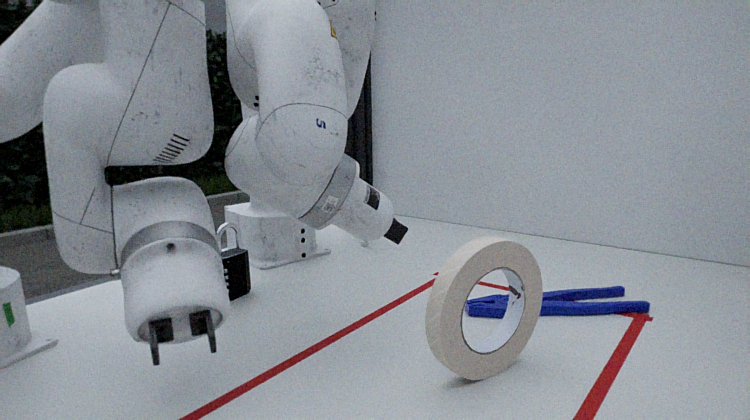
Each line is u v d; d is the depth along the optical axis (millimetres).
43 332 561
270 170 416
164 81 397
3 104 512
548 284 686
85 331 562
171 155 422
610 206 843
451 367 430
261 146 405
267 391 443
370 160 1108
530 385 447
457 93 966
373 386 449
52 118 380
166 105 401
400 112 1049
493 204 967
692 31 732
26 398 436
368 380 458
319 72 414
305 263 786
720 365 477
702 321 569
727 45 711
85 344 532
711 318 577
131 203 419
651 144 790
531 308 476
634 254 811
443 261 788
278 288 683
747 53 700
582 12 812
